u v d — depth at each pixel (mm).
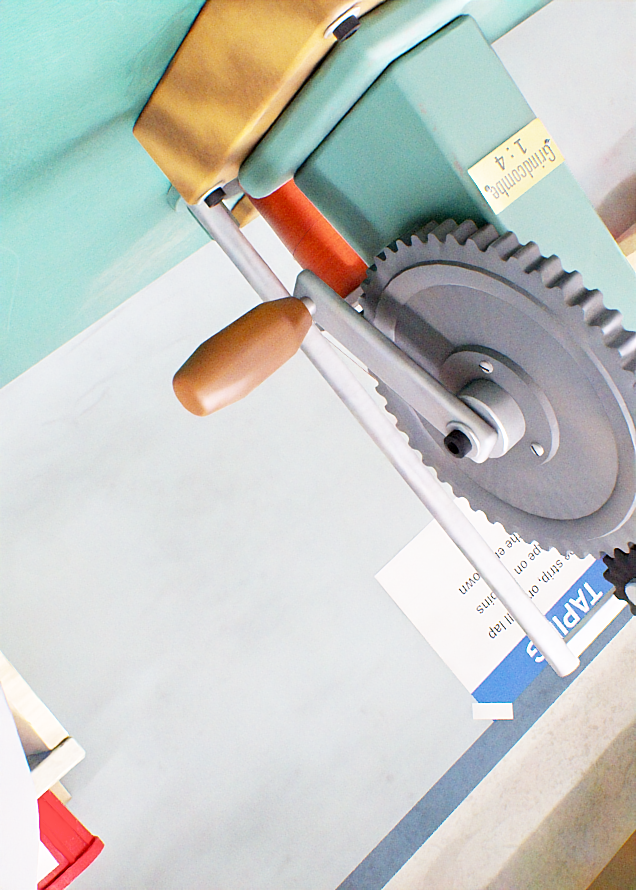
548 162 487
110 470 985
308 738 996
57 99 449
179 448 1010
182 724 962
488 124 477
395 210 508
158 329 1026
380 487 1068
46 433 973
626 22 1287
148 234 813
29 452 965
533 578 1101
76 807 920
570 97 1238
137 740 947
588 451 482
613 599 762
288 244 748
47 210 577
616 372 446
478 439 488
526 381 479
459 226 468
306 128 495
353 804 998
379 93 475
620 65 1271
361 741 1012
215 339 486
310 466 1048
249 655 993
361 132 494
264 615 1005
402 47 456
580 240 490
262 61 463
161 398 1014
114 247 771
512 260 450
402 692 1034
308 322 504
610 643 1117
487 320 478
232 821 960
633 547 501
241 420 1035
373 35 447
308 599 1022
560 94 1234
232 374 481
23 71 401
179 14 460
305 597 1021
